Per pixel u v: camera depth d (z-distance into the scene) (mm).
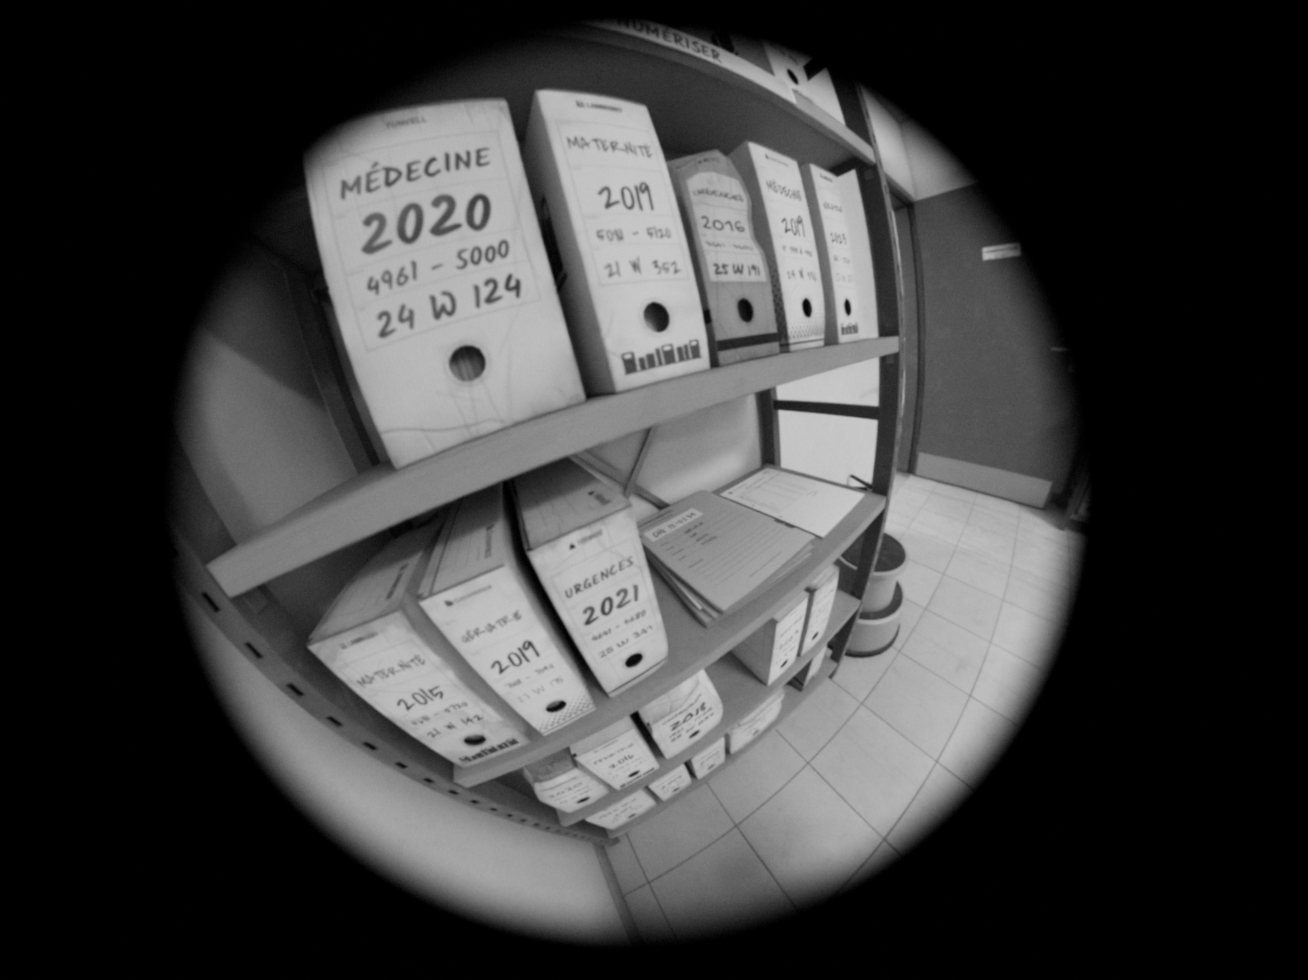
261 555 112
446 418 169
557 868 319
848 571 866
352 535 140
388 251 122
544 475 405
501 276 158
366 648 167
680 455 708
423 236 129
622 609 277
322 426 341
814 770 584
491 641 215
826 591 501
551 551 225
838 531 473
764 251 252
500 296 162
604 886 385
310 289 271
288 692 129
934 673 661
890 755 522
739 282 235
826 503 556
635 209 168
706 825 538
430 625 209
